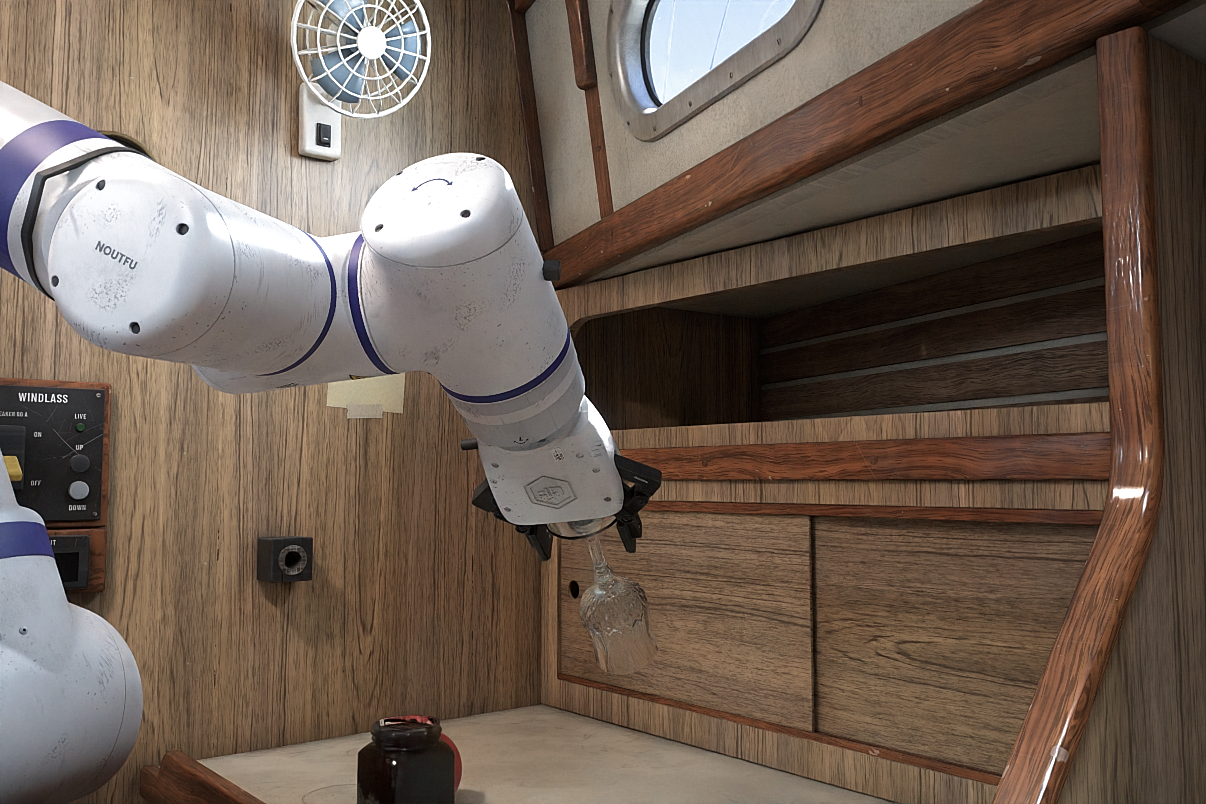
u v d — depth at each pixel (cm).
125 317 55.8
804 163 93.6
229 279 57.5
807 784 110.5
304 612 130.0
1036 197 95.2
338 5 122.0
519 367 71.8
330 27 126.5
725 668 123.2
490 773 114.9
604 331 161.6
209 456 124.0
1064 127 82.8
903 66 81.1
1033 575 95.5
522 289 68.9
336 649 132.2
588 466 81.4
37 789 76.5
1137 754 58.2
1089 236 118.8
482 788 109.4
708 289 127.3
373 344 70.3
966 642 100.4
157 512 120.1
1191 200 66.6
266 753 123.7
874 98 84.3
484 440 77.9
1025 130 83.5
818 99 91.5
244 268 58.7
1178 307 64.5
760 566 119.6
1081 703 54.1
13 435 109.1
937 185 99.1
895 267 137.8
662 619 131.9
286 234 64.8
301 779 112.9
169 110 123.6
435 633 140.8
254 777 113.7
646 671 133.8
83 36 118.3
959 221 101.1
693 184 112.3
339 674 132.2
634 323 165.3
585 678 143.3
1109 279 63.2
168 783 109.2
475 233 64.5
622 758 120.9
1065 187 93.1
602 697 139.4
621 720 136.2
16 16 114.3
